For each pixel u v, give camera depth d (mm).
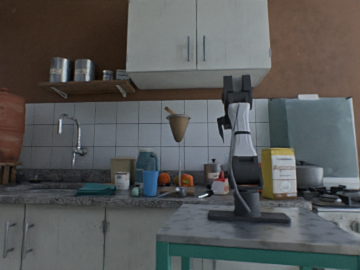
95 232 874
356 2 1462
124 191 1046
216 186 971
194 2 1230
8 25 1676
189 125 1453
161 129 1466
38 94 1583
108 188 932
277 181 832
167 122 1468
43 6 1668
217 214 569
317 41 1453
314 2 1487
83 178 1458
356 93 1392
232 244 418
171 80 1341
